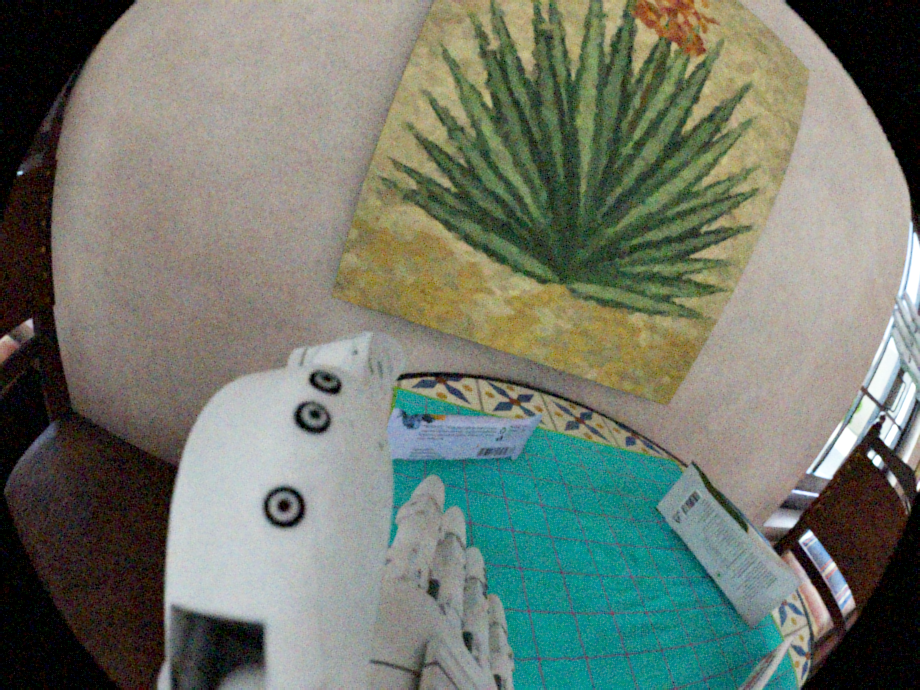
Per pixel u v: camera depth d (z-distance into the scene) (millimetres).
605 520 374
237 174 464
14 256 284
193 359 579
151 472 488
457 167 453
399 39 407
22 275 315
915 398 1040
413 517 124
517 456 415
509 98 419
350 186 488
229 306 546
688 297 547
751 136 438
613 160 457
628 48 390
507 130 436
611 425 583
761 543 292
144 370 580
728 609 295
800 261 566
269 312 555
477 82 409
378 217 474
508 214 483
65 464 401
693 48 384
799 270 574
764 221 496
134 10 285
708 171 463
